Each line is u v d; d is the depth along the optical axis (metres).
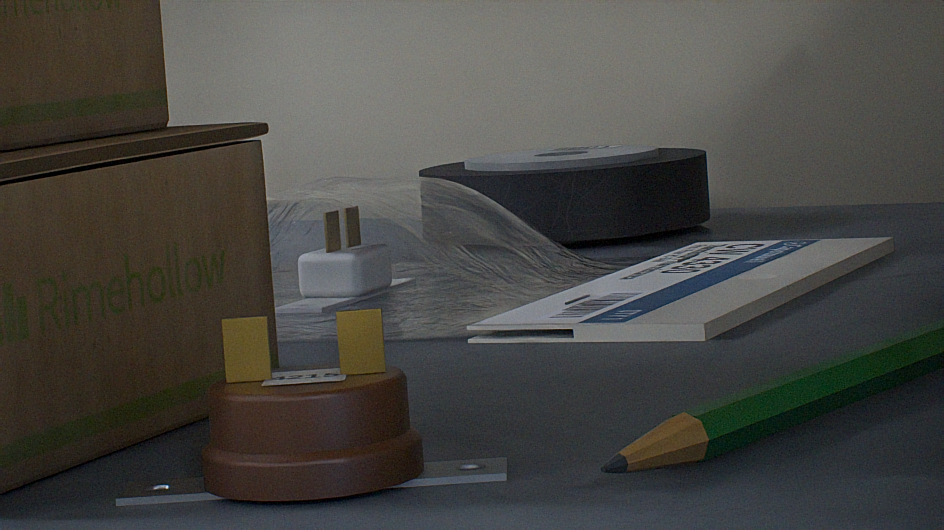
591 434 0.378
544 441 0.375
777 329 0.474
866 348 0.392
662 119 0.752
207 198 0.418
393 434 0.346
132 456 0.387
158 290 0.403
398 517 0.327
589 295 0.518
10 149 0.386
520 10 0.770
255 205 0.434
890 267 0.557
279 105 0.811
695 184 0.658
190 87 0.826
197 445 0.393
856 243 0.581
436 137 0.787
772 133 0.737
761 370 0.426
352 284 0.562
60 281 0.377
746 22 0.738
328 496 0.339
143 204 0.400
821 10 0.727
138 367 0.396
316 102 0.805
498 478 0.347
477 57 0.778
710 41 0.743
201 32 0.822
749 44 0.738
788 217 0.686
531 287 0.566
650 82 0.753
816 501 0.319
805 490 0.326
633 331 0.472
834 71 0.727
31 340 0.369
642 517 0.317
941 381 0.402
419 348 0.483
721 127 0.744
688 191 0.654
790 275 0.529
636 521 0.315
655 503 0.325
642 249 0.632
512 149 0.775
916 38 0.715
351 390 0.341
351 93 0.799
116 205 0.392
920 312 0.483
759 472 0.340
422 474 0.350
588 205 0.639
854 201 0.728
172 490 0.352
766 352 0.446
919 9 0.714
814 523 0.306
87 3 0.404
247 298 0.430
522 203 0.640
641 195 0.643
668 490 0.332
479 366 0.454
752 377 0.420
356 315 0.352
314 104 0.805
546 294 0.536
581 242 0.652
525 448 0.370
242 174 0.430
